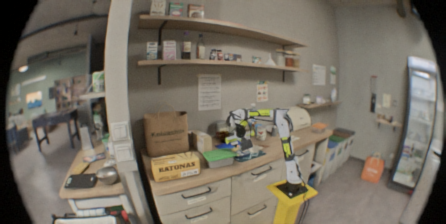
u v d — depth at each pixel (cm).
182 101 137.1
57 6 134.3
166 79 127.0
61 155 256.2
